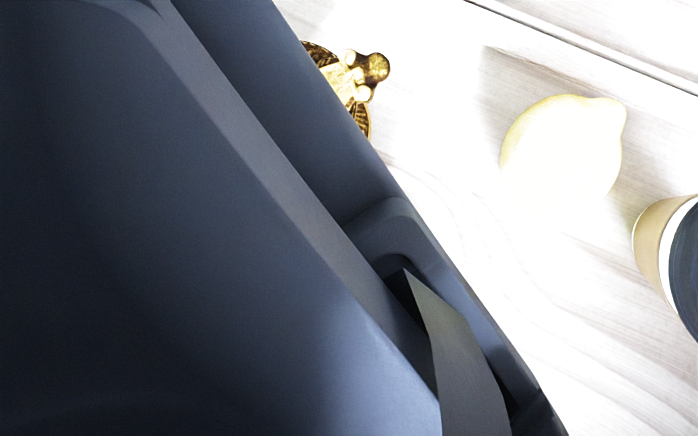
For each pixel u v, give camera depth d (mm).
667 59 314
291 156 55
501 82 301
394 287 50
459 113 293
